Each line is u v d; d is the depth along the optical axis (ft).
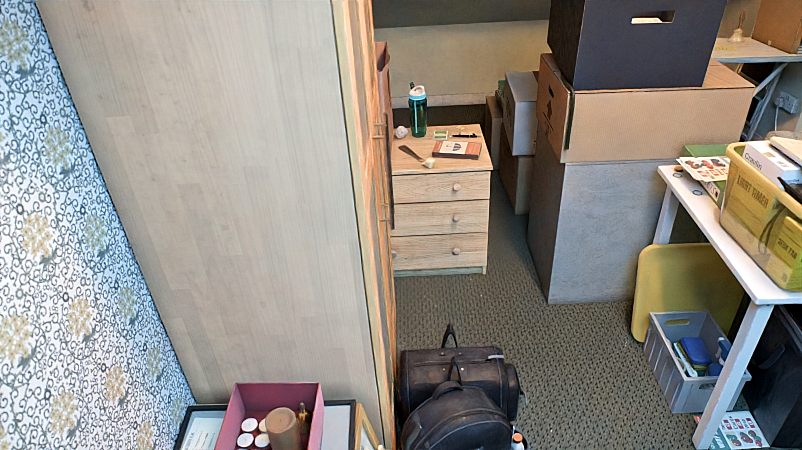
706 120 6.265
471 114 13.822
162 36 2.923
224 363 4.390
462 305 7.985
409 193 7.631
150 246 3.721
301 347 4.290
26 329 2.685
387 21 12.804
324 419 4.355
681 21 5.589
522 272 8.535
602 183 6.753
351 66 3.118
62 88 3.072
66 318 3.016
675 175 6.156
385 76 6.965
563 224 7.097
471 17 12.799
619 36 5.709
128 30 2.901
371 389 4.583
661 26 5.629
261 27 2.905
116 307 3.547
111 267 3.513
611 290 7.752
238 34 2.924
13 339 2.589
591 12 5.552
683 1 5.455
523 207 9.797
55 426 2.856
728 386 5.184
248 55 2.990
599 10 5.537
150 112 3.170
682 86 6.065
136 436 3.692
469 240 8.098
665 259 6.732
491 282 8.377
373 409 4.735
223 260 3.794
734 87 6.029
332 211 3.574
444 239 8.083
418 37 13.411
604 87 6.093
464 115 13.791
